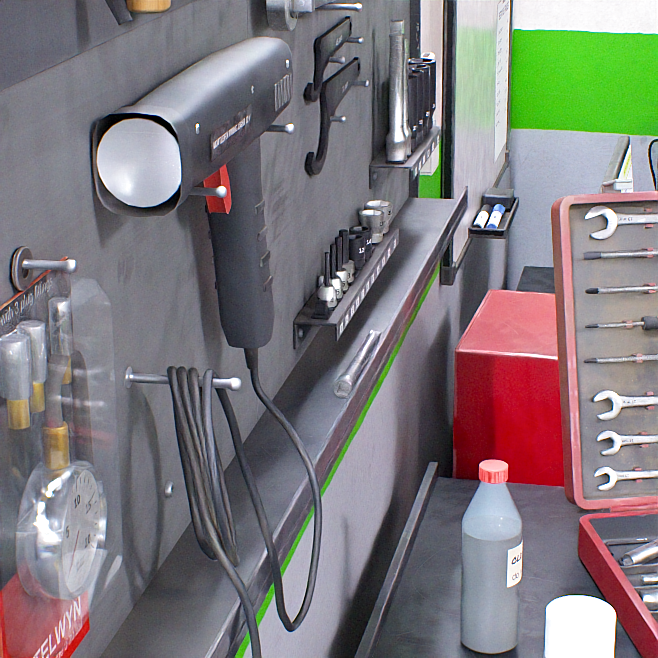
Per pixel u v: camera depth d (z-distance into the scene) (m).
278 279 1.384
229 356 1.242
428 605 1.905
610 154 3.479
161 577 1.085
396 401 2.188
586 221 2.045
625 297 2.052
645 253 2.035
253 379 1.196
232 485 1.224
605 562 1.899
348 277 1.543
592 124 3.467
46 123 0.853
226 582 1.077
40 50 0.834
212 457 0.977
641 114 3.439
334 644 1.852
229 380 0.991
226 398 1.018
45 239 0.861
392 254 1.804
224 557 1.003
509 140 3.284
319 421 1.343
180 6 1.063
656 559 1.976
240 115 1.033
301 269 1.470
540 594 1.928
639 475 2.050
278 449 1.288
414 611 1.891
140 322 1.025
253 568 1.096
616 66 3.418
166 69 1.047
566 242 2.012
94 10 0.908
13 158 0.813
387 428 2.128
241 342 1.162
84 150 0.910
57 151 0.870
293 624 1.163
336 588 1.844
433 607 1.900
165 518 1.103
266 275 1.149
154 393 1.063
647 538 2.019
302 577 1.659
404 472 2.296
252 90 1.062
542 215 3.552
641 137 3.454
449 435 2.772
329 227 1.580
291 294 1.436
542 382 2.324
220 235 1.114
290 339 1.443
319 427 1.330
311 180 1.489
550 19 3.415
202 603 1.050
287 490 1.214
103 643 0.992
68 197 0.890
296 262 1.448
